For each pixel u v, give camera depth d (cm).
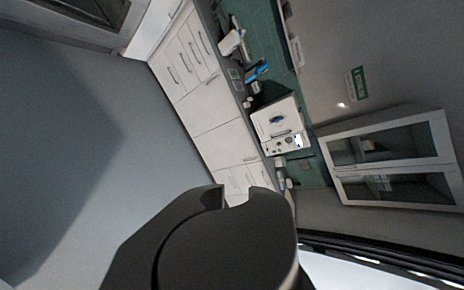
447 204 119.7
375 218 131.8
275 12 135.2
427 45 113.1
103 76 124.5
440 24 109.3
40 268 82.7
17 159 85.1
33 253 82.1
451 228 115.0
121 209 108.2
